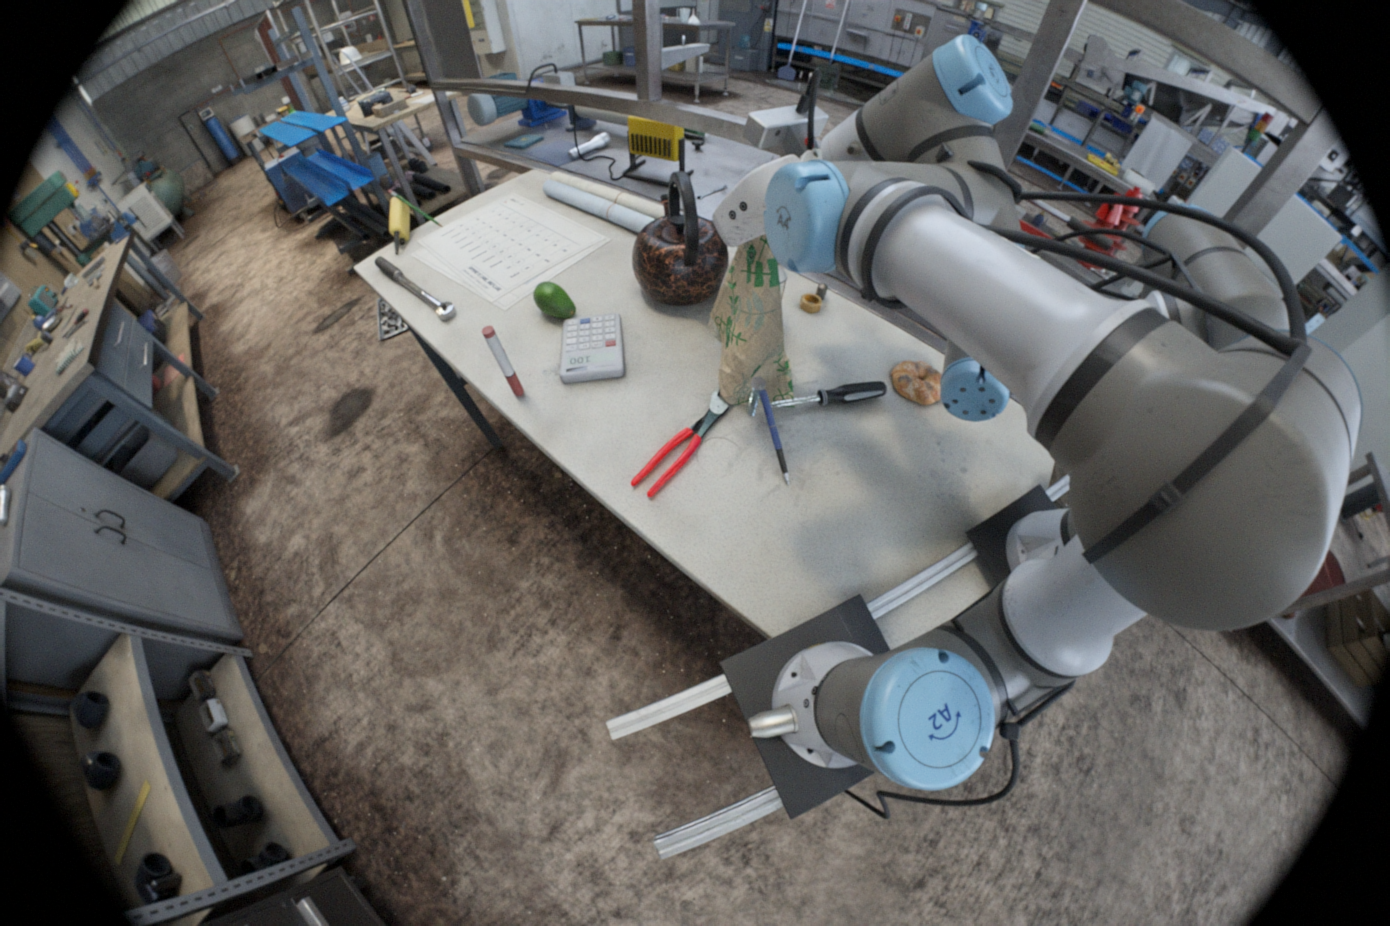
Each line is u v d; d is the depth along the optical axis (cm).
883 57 419.3
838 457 55.8
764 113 29.3
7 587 34.8
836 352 66.0
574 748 107.9
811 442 56.9
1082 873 78.1
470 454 158.0
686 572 48.9
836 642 38.9
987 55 16.9
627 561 138.1
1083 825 86.9
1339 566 80.5
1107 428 8.9
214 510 139.8
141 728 53.6
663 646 124.4
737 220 31.7
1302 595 91.5
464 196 277.2
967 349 14.6
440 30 87.9
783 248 21.3
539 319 69.0
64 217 135.7
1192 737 94.6
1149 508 7.5
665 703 38.6
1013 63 484.9
